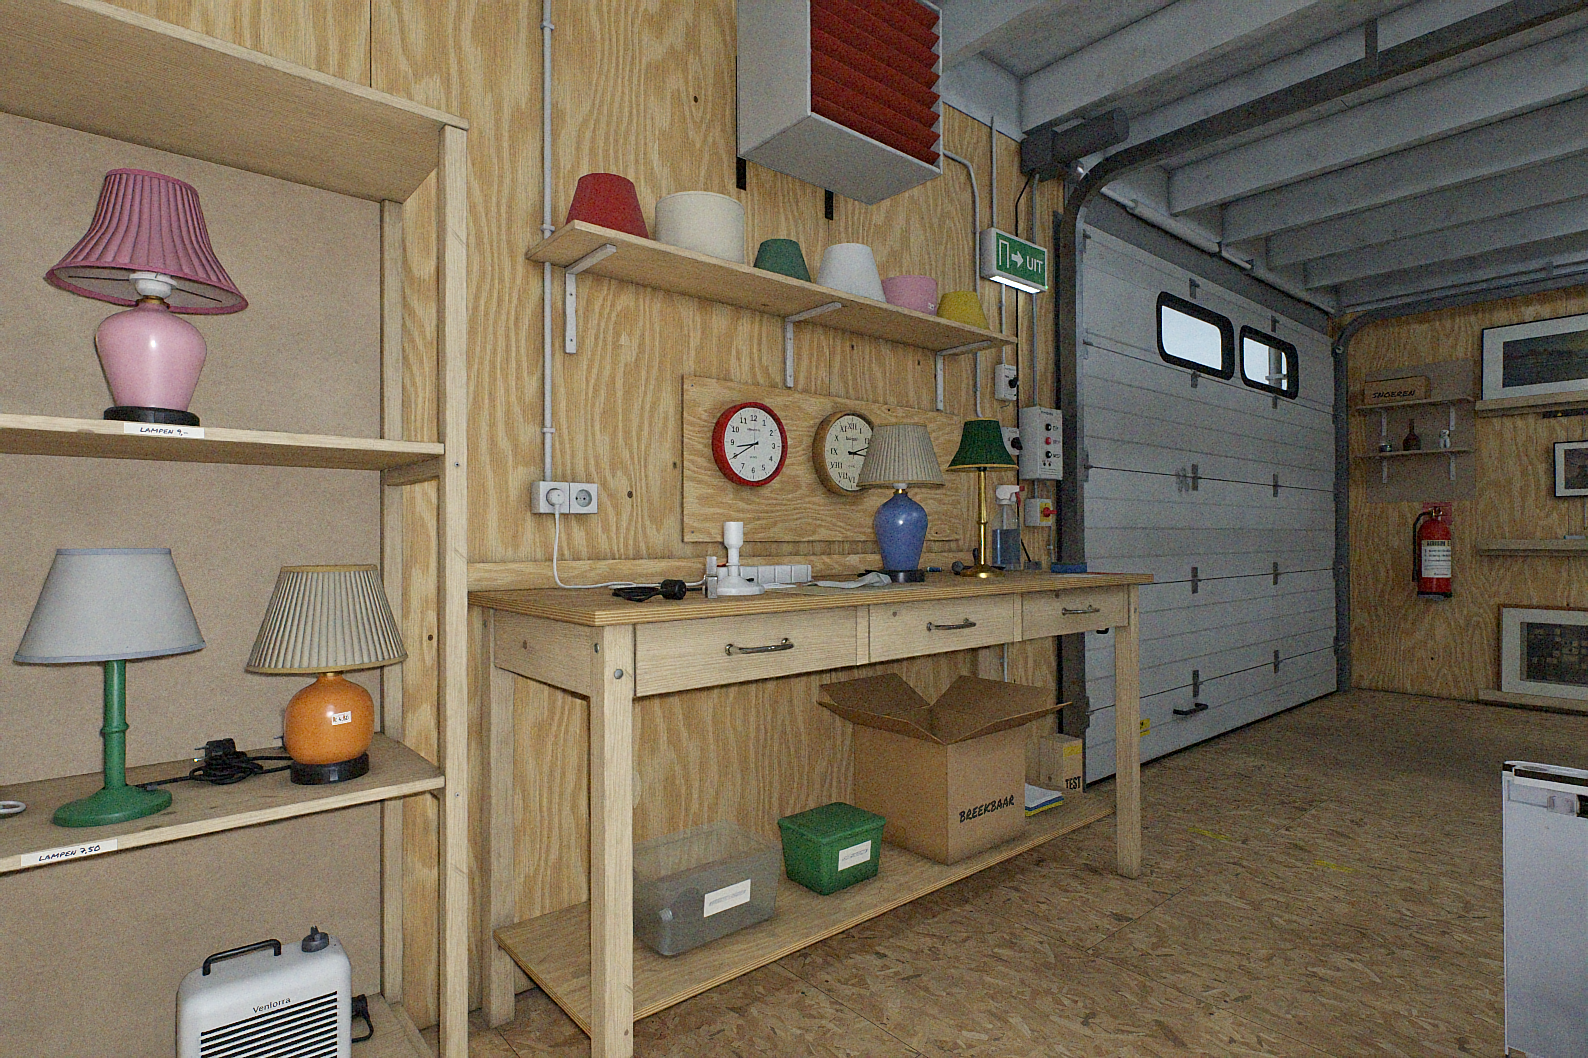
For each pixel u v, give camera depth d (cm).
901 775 206.4
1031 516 298.1
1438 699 490.2
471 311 171.0
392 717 155.9
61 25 103.0
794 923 166.5
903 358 258.2
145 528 134.2
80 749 128.8
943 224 271.6
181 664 137.2
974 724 227.8
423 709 164.2
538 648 148.2
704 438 207.3
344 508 153.3
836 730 238.1
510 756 167.0
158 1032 134.8
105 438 105.6
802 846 182.8
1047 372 311.2
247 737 143.1
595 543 188.9
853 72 193.9
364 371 155.7
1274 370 522.9
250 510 143.7
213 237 140.5
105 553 105.9
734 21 216.1
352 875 153.7
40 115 124.7
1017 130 298.6
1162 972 184.5
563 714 183.5
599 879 128.2
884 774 210.9
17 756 124.1
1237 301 416.0
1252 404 426.4
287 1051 121.0
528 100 179.3
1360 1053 155.4
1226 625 404.1
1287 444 458.0
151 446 114.8
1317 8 230.2
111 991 131.0
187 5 140.2
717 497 209.7
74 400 128.7
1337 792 313.4
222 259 141.3
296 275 148.5
